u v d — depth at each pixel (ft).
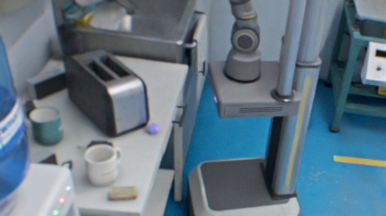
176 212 7.621
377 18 8.698
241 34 5.479
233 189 7.110
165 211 7.595
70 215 4.014
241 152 9.044
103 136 4.997
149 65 6.206
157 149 4.995
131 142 5.005
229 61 5.728
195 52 7.900
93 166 4.283
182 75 6.166
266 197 7.108
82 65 4.900
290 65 5.430
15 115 2.898
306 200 8.370
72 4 4.476
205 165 7.400
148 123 5.296
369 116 10.823
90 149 4.389
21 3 4.595
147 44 6.227
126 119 4.949
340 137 9.997
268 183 7.311
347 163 9.373
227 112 5.558
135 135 5.102
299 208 7.395
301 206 8.234
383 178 9.221
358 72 10.090
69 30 5.254
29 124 4.932
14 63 5.082
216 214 6.696
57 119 4.637
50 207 3.444
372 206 8.559
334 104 10.943
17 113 2.927
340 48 10.878
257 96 5.654
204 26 7.186
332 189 8.712
